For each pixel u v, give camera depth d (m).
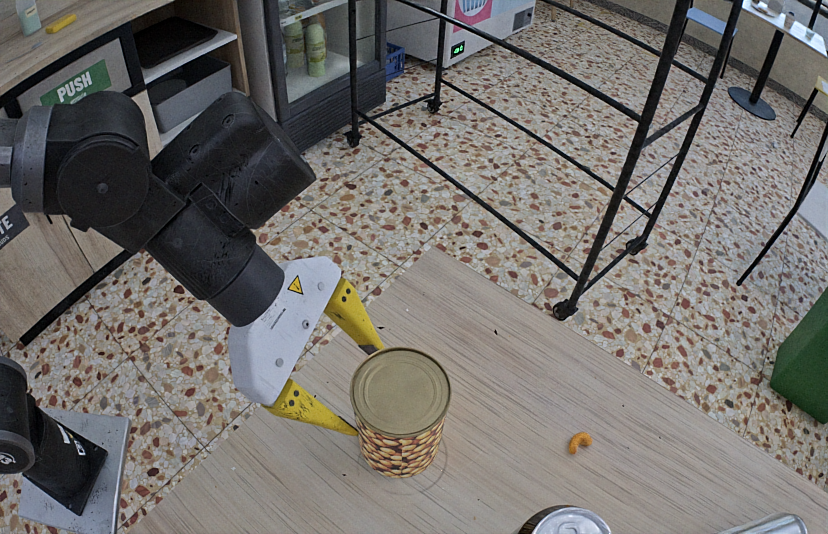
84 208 0.206
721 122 2.684
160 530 0.365
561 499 0.412
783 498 0.394
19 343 1.427
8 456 0.263
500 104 2.521
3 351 1.393
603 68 2.960
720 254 1.902
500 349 0.517
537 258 1.825
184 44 1.528
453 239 1.864
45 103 1.080
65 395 1.328
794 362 1.344
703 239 1.954
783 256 1.928
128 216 0.226
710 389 1.479
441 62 2.178
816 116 3.076
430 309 0.546
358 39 1.805
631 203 1.745
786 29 2.246
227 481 0.406
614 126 2.478
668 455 0.438
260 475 0.414
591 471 0.430
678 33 0.846
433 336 0.523
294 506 0.398
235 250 0.281
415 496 0.412
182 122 1.637
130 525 1.098
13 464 0.271
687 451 0.440
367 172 2.094
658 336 1.618
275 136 0.252
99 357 1.439
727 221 2.049
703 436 0.450
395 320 0.534
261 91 1.845
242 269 0.288
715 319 1.674
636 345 1.591
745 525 0.339
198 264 0.269
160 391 1.388
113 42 1.175
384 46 2.131
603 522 0.260
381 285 1.709
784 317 1.691
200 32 1.595
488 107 2.096
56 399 1.313
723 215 2.075
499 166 2.167
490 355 0.511
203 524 0.376
